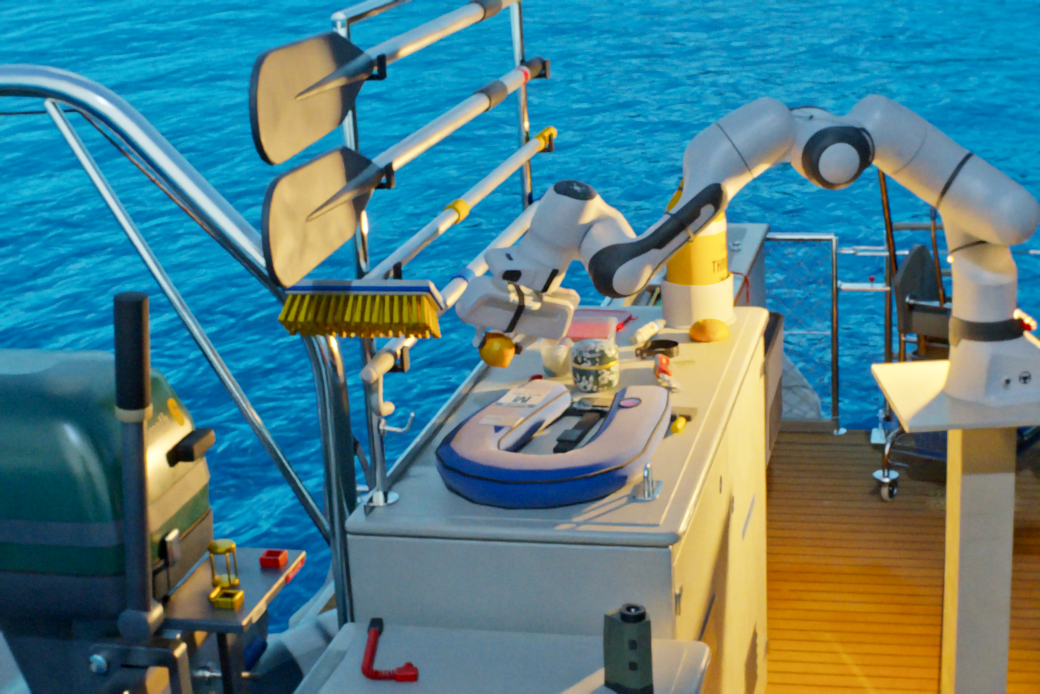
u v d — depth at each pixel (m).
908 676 4.041
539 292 2.965
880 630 4.274
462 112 3.052
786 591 4.518
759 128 2.907
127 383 2.002
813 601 4.452
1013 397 3.093
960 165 2.974
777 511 5.022
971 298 3.079
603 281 2.888
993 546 3.208
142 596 2.093
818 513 4.990
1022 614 4.302
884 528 4.860
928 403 3.119
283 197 2.278
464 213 3.062
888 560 4.658
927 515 4.927
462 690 2.507
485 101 3.186
